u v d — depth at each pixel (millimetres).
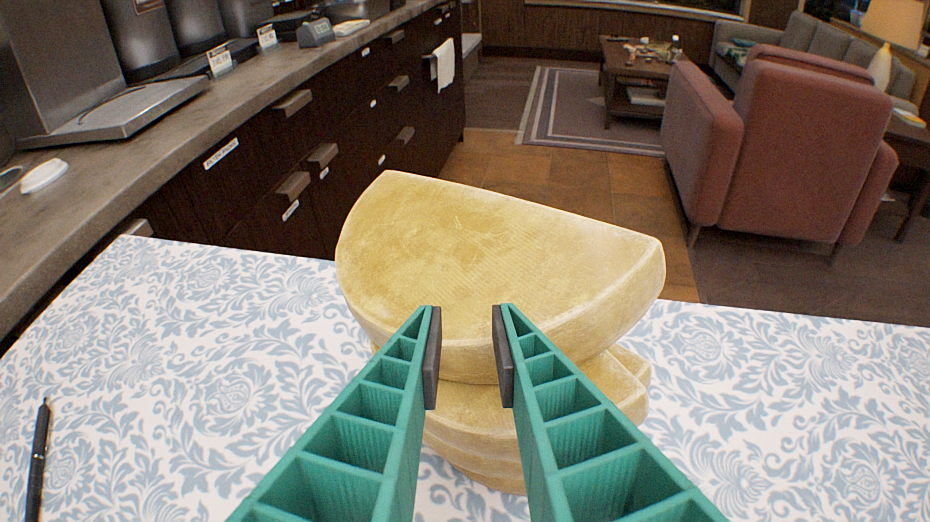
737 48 2813
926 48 1810
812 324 286
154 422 249
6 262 370
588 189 2114
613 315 126
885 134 1406
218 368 286
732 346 279
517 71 3695
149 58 813
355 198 1231
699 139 1492
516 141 2548
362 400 68
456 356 130
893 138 1416
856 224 1390
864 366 250
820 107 1181
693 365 271
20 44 526
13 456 215
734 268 1627
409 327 93
